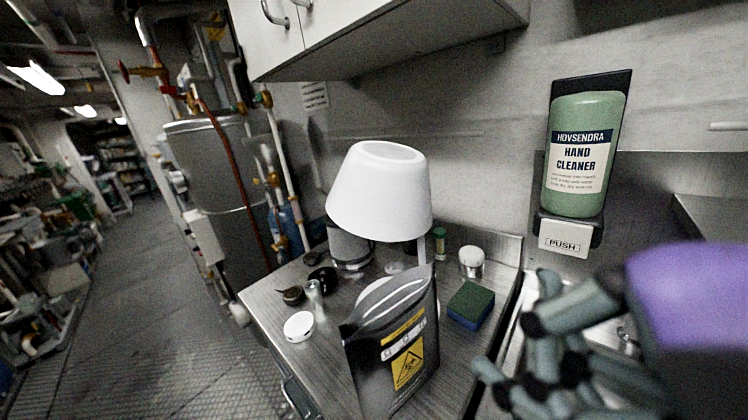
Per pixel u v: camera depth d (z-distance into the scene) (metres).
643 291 0.096
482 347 0.398
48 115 3.450
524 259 0.557
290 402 0.460
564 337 0.149
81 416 1.181
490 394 0.369
